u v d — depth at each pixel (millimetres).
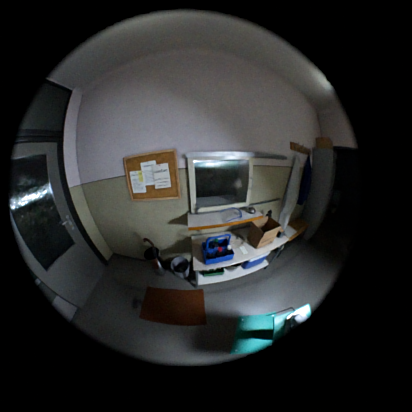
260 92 466
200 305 487
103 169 719
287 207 753
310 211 687
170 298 583
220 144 664
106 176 740
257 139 632
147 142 662
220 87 503
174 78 482
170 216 848
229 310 360
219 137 648
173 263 936
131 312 318
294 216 899
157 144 669
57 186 391
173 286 744
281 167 692
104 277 646
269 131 596
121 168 720
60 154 399
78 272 340
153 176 718
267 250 512
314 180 618
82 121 534
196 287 703
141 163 696
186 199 797
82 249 560
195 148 677
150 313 367
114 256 1082
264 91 451
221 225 609
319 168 484
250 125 600
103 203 829
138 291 616
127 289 602
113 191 785
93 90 407
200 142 663
